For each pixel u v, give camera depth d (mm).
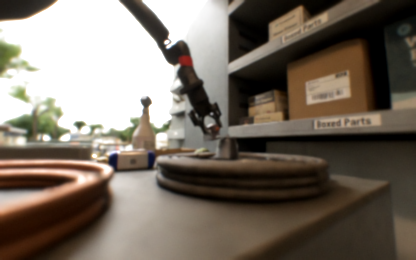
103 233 159
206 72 1106
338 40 619
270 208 226
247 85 1010
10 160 496
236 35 989
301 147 725
